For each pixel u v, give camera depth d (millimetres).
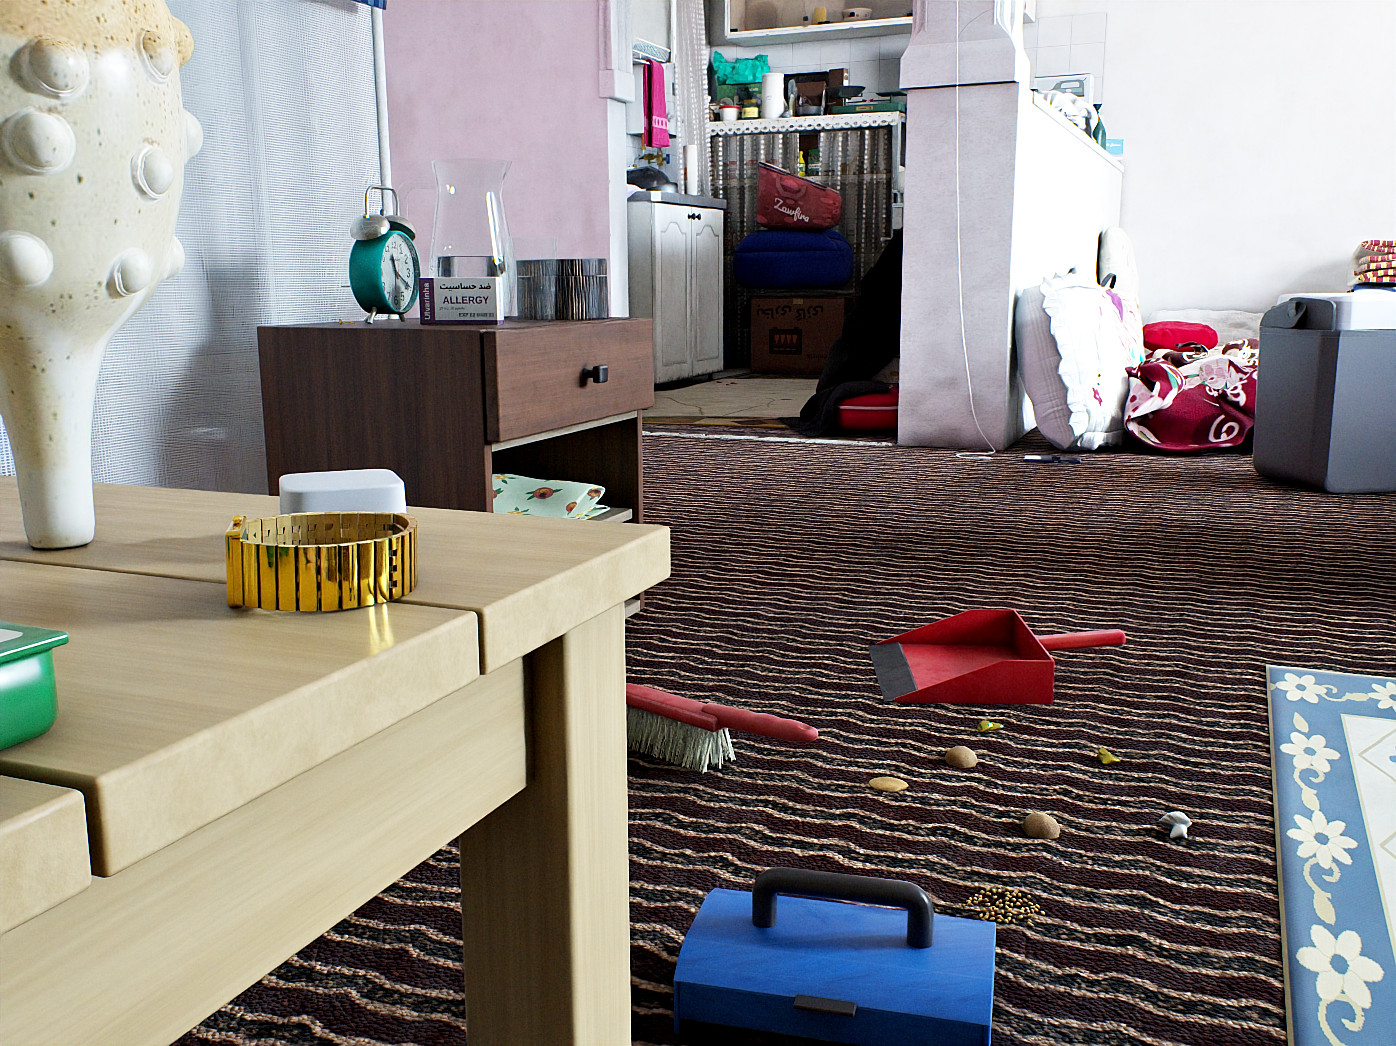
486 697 449
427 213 4416
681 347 5836
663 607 2032
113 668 332
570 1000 499
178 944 322
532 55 4157
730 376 6524
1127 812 1255
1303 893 1092
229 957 340
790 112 6843
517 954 504
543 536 496
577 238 4212
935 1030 832
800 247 6473
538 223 4257
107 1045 304
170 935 320
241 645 352
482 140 4283
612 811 517
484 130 4274
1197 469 3400
